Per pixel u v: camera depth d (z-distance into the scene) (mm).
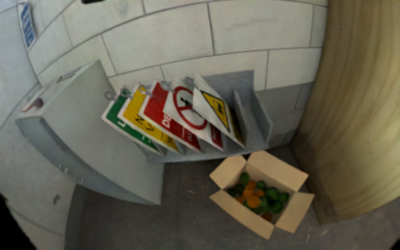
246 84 589
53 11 256
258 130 537
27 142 235
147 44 454
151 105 407
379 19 156
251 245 415
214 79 562
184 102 453
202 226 558
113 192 473
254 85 600
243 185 707
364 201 171
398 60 122
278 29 457
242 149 477
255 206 510
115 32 406
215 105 474
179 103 424
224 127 429
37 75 402
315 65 559
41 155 332
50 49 352
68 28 336
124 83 537
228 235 495
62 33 336
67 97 272
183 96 469
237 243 442
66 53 400
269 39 480
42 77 419
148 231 499
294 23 442
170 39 455
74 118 291
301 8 404
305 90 647
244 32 461
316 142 599
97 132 392
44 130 166
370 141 242
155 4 376
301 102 698
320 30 455
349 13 278
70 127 265
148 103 400
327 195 419
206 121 504
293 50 510
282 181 564
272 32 464
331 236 267
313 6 397
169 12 399
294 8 406
